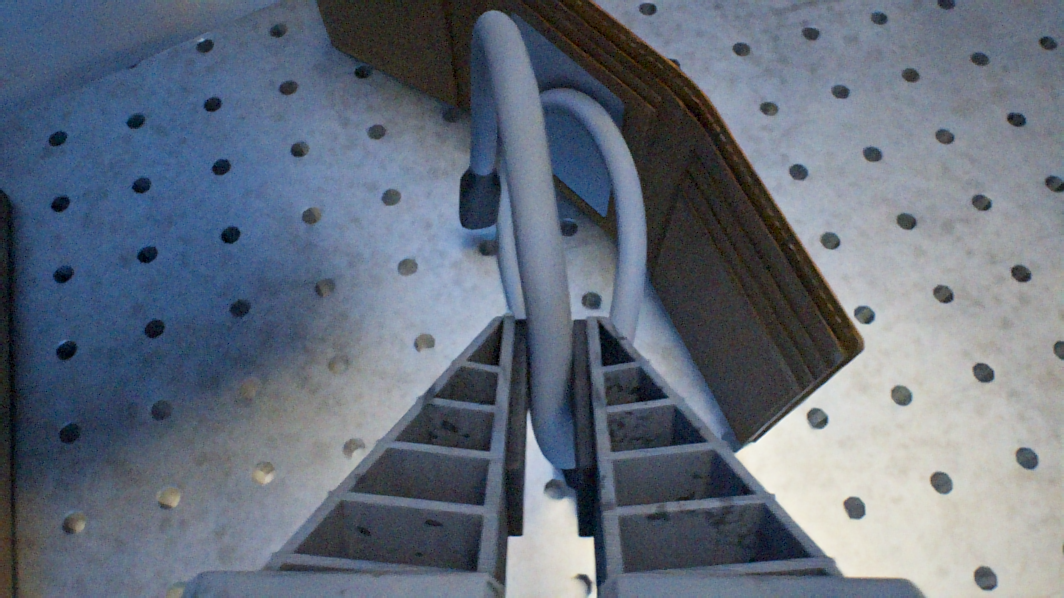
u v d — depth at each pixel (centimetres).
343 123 26.3
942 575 20.7
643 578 7.1
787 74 26.9
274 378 23.0
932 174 25.4
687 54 27.3
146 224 25.0
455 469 9.3
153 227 24.9
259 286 24.1
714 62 27.2
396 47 25.3
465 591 7.0
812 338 15.8
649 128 18.6
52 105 26.7
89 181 25.6
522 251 10.7
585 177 23.2
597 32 17.8
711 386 22.4
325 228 24.8
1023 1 28.0
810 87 26.7
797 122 26.2
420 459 9.3
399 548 8.8
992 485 21.6
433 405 10.1
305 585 7.1
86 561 21.1
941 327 23.4
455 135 26.1
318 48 27.5
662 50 27.4
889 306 23.6
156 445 22.3
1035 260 24.2
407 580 7.1
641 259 17.4
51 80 10.3
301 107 26.6
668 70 16.9
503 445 9.3
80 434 22.4
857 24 27.7
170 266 24.4
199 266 24.4
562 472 20.8
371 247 24.6
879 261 24.2
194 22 10.8
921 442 22.1
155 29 10.3
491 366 10.8
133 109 26.6
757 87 26.7
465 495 9.4
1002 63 27.0
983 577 21.4
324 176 25.6
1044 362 22.9
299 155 26.7
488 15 13.0
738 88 26.7
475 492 9.4
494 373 10.7
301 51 27.5
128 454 22.2
